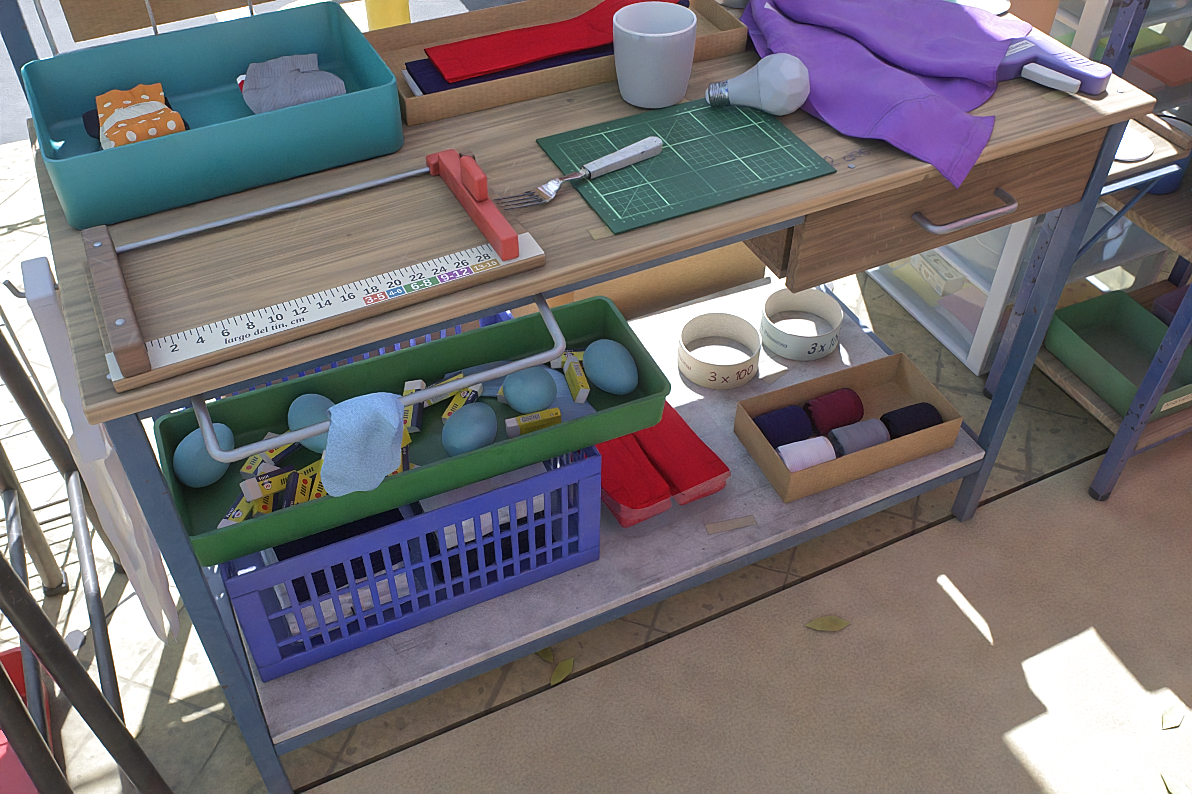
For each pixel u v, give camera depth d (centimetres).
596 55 116.3
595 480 128.4
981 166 112.1
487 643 130.8
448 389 89.6
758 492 148.2
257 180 100.8
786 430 151.0
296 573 116.5
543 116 111.3
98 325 85.6
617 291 176.5
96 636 123.1
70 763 136.2
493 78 112.5
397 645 130.5
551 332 93.9
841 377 158.0
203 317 86.2
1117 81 117.3
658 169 103.5
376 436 88.9
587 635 150.3
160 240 92.7
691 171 103.3
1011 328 174.3
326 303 87.4
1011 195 114.6
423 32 121.2
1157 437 161.8
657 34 105.6
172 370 82.4
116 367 81.9
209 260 91.6
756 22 122.4
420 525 120.1
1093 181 122.1
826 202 101.8
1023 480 171.1
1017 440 177.4
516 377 124.7
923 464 152.0
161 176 96.2
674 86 110.2
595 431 124.8
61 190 93.3
